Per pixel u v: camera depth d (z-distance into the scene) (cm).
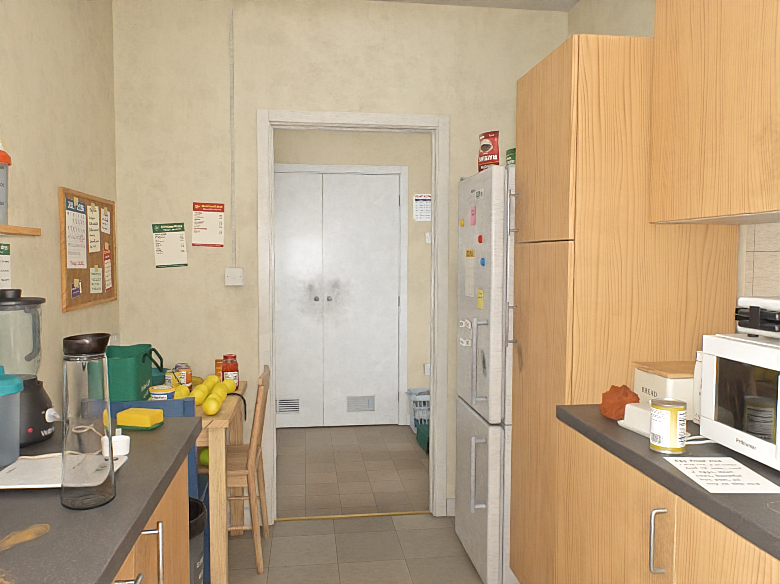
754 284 190.6
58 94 230.1
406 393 492.5
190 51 301.1
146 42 298.2
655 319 193.8
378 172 494.4
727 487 121.4
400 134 496.2
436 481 328.7
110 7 292.5
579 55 185.6
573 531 177.6
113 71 296.6
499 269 241.5
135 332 305.5
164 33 299.1
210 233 307.3
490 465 245.9
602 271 190.6
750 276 192.3
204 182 305.6
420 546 296.1
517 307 234.5
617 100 188.0
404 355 505.9
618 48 187.0
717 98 157.3
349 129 316.9
